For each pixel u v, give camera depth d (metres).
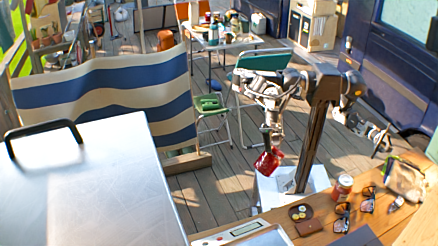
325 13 4.114
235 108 3.173
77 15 3.513
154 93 1.859
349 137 2.779
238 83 1.205
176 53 1.838
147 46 4.583
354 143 2.704
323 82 1.171
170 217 0.258
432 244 0.519
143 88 1.818
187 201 2.186
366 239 0.783
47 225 0.239
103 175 0.297
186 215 2.081
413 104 2.574
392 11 2.620
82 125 0.367
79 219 0.250
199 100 2.526
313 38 4.342
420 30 2.328
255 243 0.835
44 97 1.653
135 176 0.298
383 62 2.875
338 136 2.793
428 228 0.536
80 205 0.263
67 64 3.052
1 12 1.520
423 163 1.192
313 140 1.394
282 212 1.029
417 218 0.573
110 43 4.769
